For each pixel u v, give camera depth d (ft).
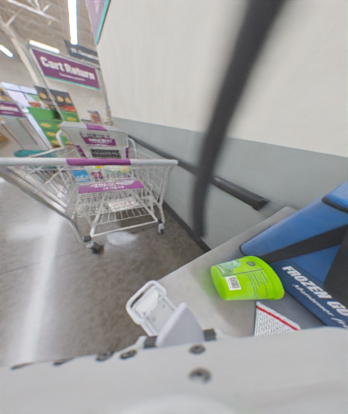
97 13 4.382
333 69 0.976
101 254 3.314
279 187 1.561
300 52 1.079
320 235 0.623
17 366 0.182
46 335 2.023
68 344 1.975
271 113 1.381
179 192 3.895
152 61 2.806
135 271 3.059
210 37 1.636
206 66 1.812
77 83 6.102
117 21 3.493
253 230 1.437
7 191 5.057
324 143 1.140
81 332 2.100
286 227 0.758
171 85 2.557
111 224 4.276
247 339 0.199
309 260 0.705
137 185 2.465
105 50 5.087
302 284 0.778
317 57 1.017
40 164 1.147
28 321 2.126
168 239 4.048
